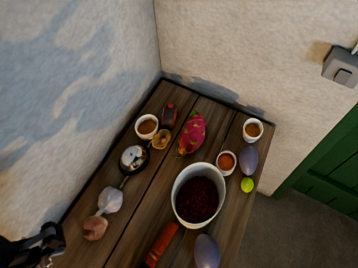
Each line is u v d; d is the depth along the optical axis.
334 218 1.671
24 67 0.497
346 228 1.654
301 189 1.651
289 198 1.687
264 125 1.048
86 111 0.718
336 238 1.619
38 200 0.692
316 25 0.663
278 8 0.666
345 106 0.840
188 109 1.038
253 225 1.585
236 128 1.024
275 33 0.728
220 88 1.021
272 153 1.251
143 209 0.851
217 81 0.994
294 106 0.935
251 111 1.059
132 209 0.847
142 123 0.953
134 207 0.850
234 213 0.877
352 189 1.408
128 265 0.782
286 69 0.816
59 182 0.740
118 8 0.671
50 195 0.728
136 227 0.826
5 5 0.426
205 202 0.857
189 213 0.834
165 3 0.795
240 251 1.516
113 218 0.830
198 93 1.105
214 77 0.983
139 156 0.882
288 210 1.652
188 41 0.886
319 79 0.796
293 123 1.013
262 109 1.021
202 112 1.040
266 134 1.029
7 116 0.508
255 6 0.687
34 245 0.456
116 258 0.786
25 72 0.503
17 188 0.609
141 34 0.823
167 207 0.861
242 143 0.997
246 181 0.900
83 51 0.616
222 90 1.026
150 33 0.874
